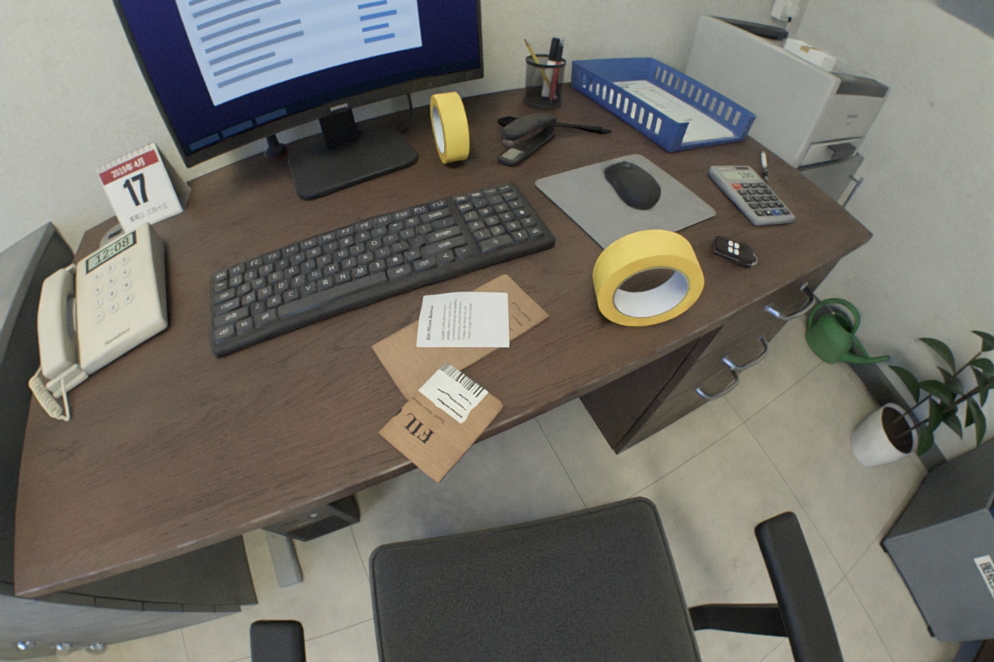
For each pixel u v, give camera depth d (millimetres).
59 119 407
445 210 504
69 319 401
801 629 293
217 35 363
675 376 697
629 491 1026
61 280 391
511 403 377
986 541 512
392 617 484
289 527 787
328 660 767
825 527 919
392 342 410
